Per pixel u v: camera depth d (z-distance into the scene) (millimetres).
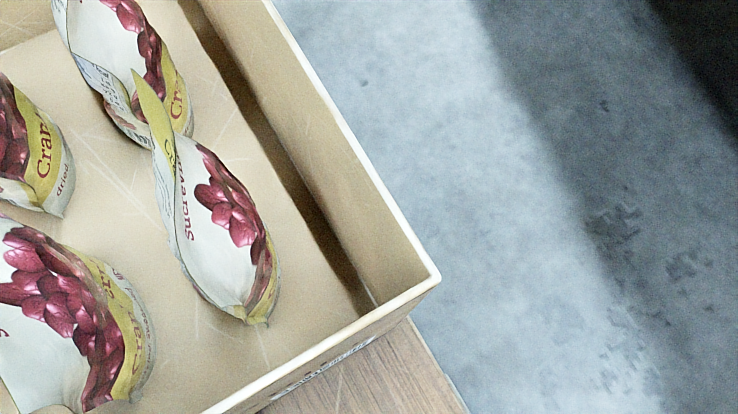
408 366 427
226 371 415
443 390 423
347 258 445
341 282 439
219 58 491
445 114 614
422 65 631
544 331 551
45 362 269
